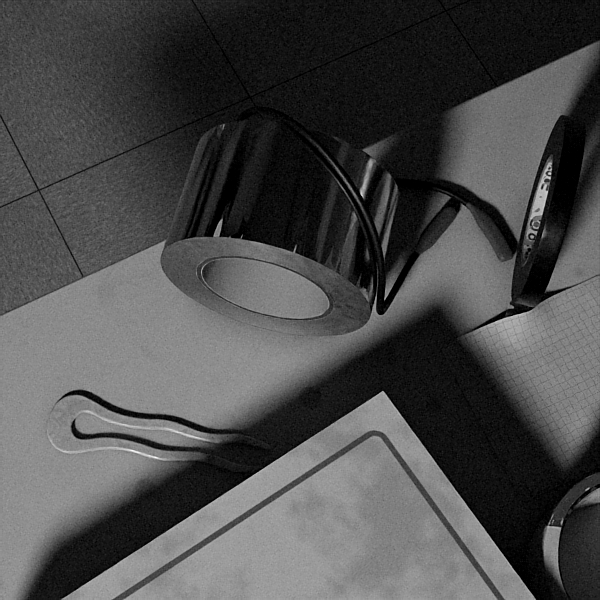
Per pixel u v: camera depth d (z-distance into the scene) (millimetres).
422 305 822
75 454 776
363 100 1730
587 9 1800
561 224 728
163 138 1696
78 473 772
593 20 1793
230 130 736
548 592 707
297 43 1760
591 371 809
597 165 865
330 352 807
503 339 813
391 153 862
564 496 720
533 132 873
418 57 1759
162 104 1715
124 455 777
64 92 1716
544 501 777
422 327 816
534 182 836
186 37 1756
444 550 688
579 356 812
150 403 790
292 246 696
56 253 1628
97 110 1708
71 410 782
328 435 709
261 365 802
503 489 779
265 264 800
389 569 683
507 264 835
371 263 730
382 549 687
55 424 778
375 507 695
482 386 802
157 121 1705
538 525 765
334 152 721
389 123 1718
